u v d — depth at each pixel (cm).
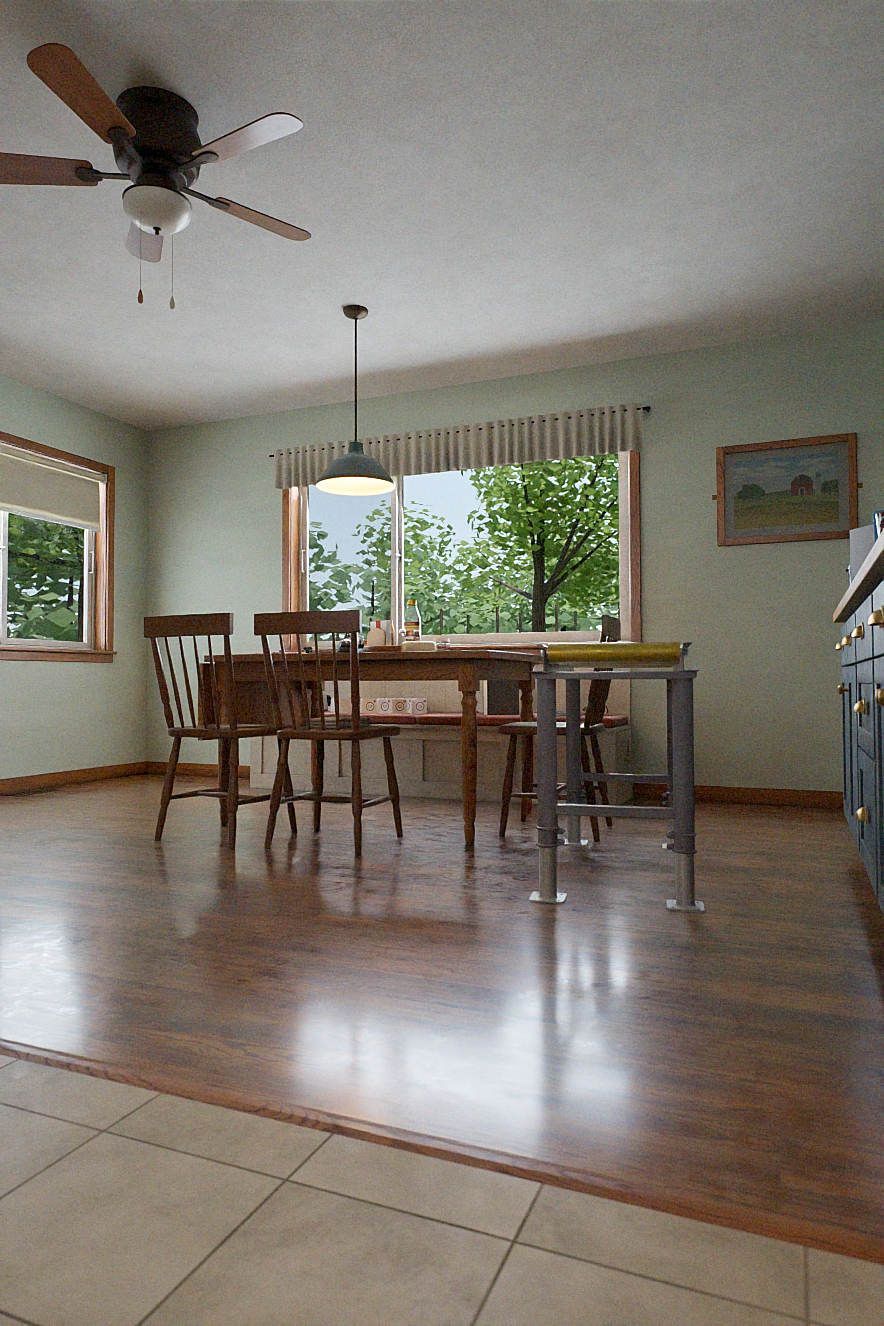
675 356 461.8
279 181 304.1
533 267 367.6
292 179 302.9
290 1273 91.2
